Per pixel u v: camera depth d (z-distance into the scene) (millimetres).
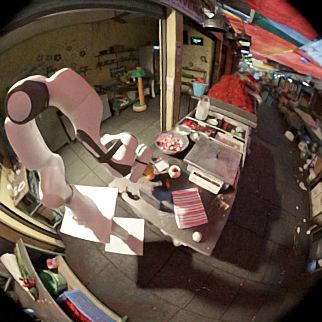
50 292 366
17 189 715
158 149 1013
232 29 1092
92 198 673
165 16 872
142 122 2939
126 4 508
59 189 331
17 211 627
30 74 1011
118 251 1125
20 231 488
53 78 186
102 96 2550
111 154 387
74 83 222
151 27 2783
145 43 3098
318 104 1932
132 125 2861
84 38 1660
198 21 1136
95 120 308
